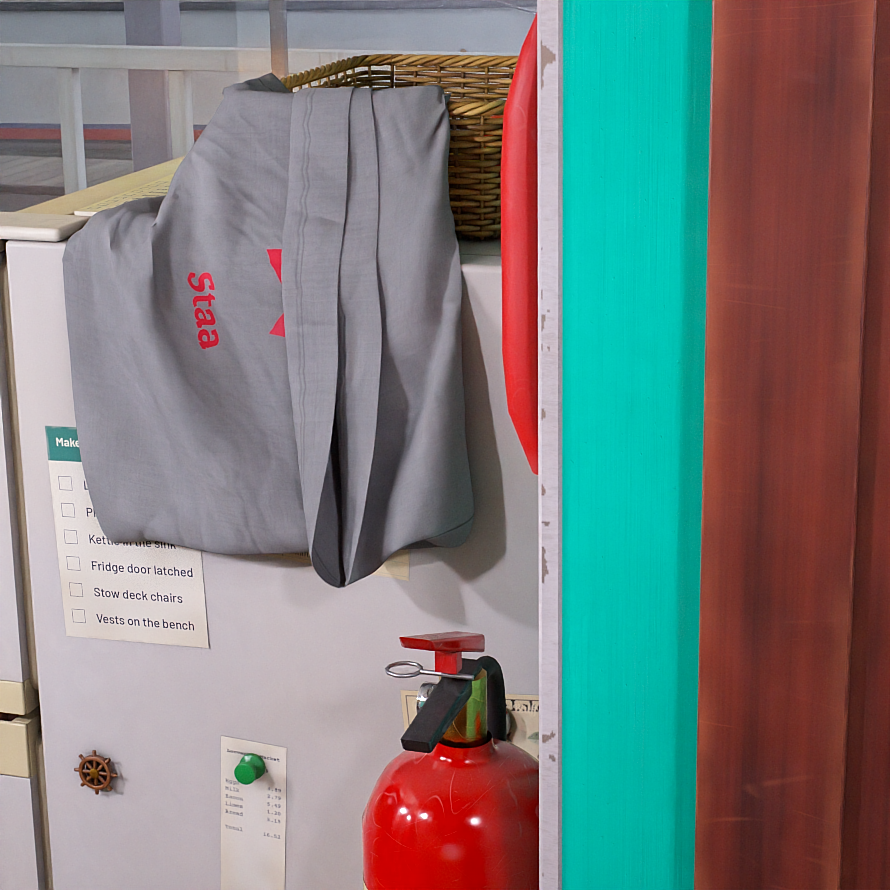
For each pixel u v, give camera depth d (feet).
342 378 5.094
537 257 4.152
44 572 5.647
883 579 3.781
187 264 5.236
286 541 5.219
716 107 3.623
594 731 4.202
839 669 3.827
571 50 3.841
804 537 3.781
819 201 3.608
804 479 3.752
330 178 5.155
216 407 5.226
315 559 5.100
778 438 3.747
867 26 3.503
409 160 5.120
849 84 3.538
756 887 4.002
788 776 3.918
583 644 4.158
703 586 3.871
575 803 4.261
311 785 5.550
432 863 4.651
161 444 5.340
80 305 5.354
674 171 3.839
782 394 3.722
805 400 3.712
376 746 5.451
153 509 5.350
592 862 4.285
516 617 5.217
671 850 4.218
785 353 3.700
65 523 5.580
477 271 5.003
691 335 3.913
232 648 5.516
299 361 5.137
